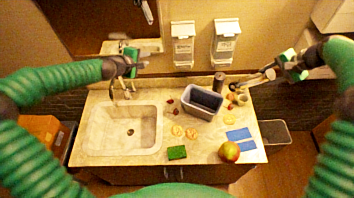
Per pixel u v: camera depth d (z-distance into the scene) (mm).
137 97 1205
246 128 1040
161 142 1031
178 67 952
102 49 958
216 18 836
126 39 906
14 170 316
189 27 828
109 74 578
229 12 813
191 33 805
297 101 1416
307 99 1396
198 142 1023
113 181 1474
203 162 965
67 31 868
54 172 351
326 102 1430
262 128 1677
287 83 1231
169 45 963
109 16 805
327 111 1546
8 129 322
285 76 678
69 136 1480
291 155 1749
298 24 863
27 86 376
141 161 986
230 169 1153
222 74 1010
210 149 999
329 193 292
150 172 1213
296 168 1686
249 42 948
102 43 926
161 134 1056
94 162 998
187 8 797
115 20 821
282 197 1571
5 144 314
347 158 283
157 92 1217
